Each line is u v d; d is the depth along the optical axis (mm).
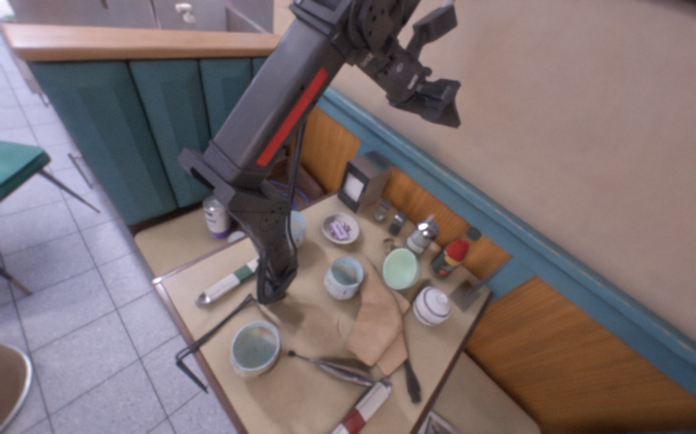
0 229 1239
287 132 279
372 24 262
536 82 548
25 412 879
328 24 244
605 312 616
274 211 324
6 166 968
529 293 738
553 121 555
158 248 916
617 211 542
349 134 973
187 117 809
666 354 568
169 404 984
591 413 756
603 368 681
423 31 340
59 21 867
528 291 737
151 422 940
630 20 432
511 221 663
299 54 249
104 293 1173
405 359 590
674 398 598
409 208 917
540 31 512
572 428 821
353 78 869
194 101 797
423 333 656
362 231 836
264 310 594
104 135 688
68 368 979
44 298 1103
